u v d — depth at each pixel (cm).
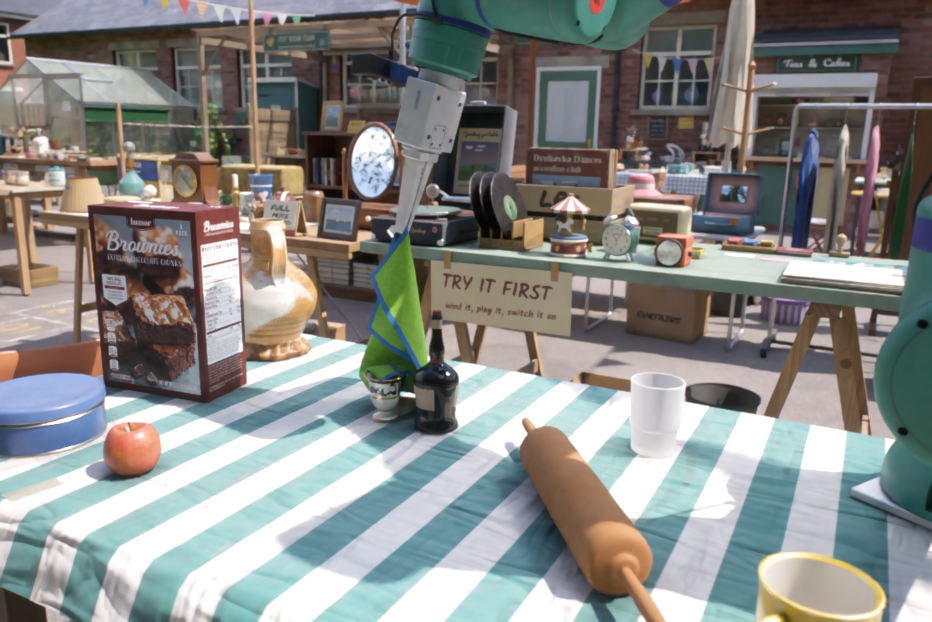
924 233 63.9
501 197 252.7
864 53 865.0
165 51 1471.8
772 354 409.9
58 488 84.6
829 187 914.5
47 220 350.1
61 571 74.8
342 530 77.0
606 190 260.3
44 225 835.4
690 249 229.8
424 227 254.6
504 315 243.7
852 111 940.6
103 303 114.5
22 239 502.8
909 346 62.3
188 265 107.4
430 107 95.3
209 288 109.5
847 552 74.9
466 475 90.0
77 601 72.9
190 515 79.4
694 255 240.9
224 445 97.0
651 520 80.4
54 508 80.2
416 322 104.6
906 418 63.3
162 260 108.8
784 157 924.1
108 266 112.6
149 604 68.9
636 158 884.8
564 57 1101.2
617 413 111.1
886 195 599.3
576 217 270.9
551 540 76.0
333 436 100.6
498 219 247.2
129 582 70.7
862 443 102.0
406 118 96.8
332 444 98.0
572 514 71.0
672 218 265.7
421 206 276.6
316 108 1317.1
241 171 891.7
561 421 107.5
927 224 63.5
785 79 901.0
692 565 72.1
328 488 86.0
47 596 74.9
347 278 520.9
